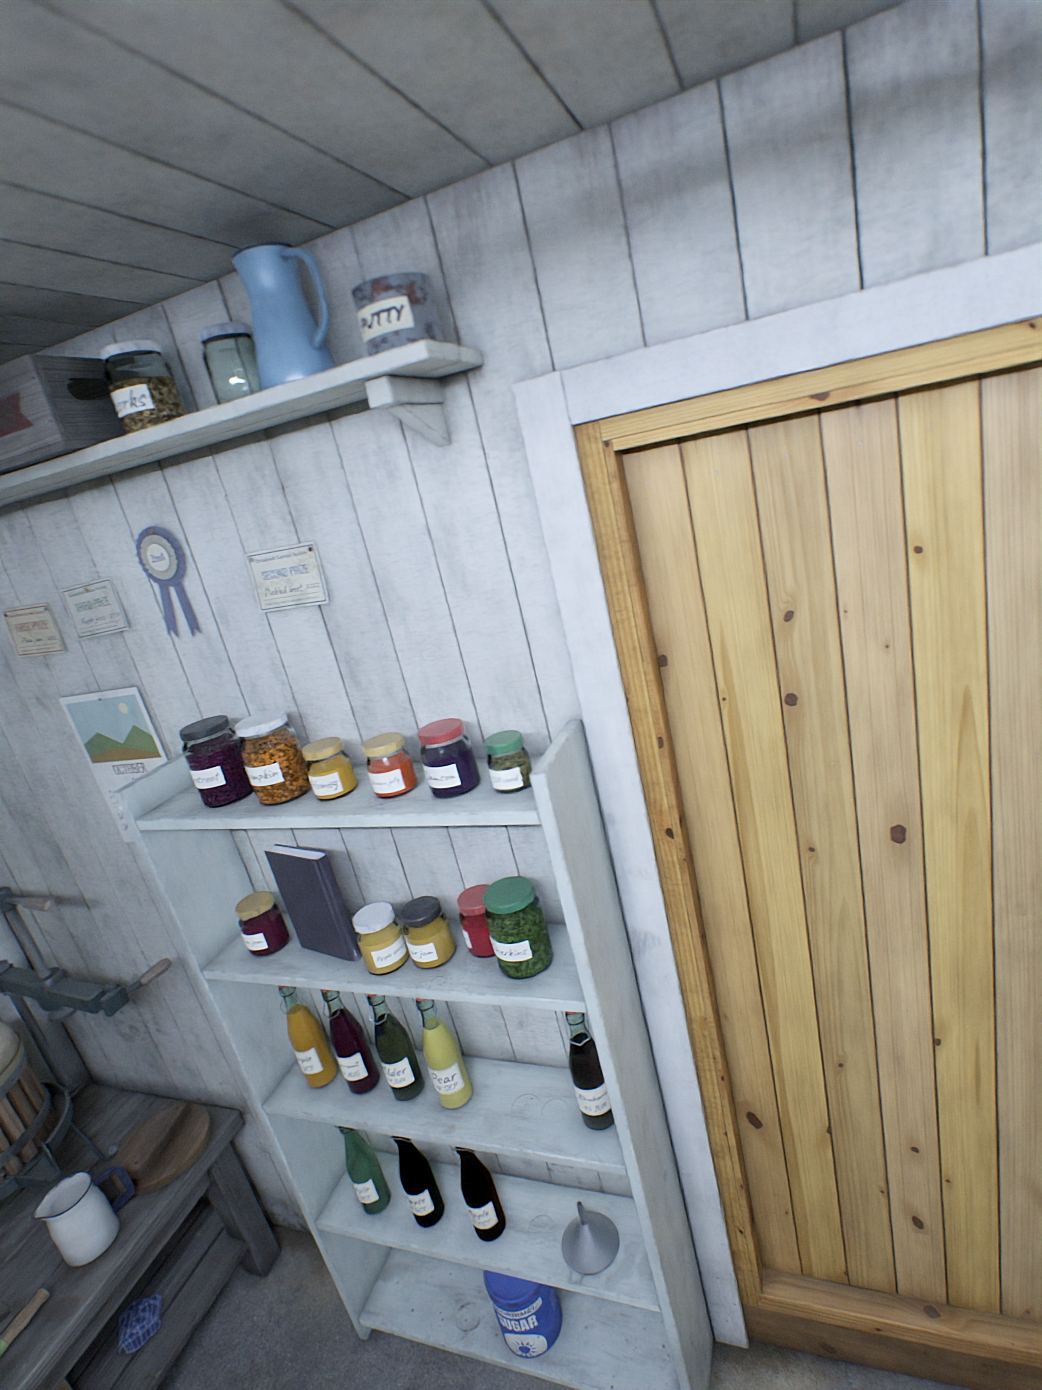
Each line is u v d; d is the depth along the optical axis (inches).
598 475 38.70
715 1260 57.80
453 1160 65.25
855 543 37.66
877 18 28.53
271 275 35.37
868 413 35.33
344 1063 56.13
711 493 39.09
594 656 42.00
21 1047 63.67
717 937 49.39
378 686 48.53
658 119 32.10
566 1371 59.25
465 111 28.87
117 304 41.96
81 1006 59.55
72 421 40.34
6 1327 56.13
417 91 26.62
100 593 53.69
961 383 33.64
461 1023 58.09
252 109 25.39
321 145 29.00
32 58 20.35
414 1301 66.92
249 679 52.04
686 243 33.49
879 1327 55.31
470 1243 57.98
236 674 52.28
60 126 23.84
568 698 44.20
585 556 40.00
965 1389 55.09
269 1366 67.00
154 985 70.78
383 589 45.63
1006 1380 53.28
